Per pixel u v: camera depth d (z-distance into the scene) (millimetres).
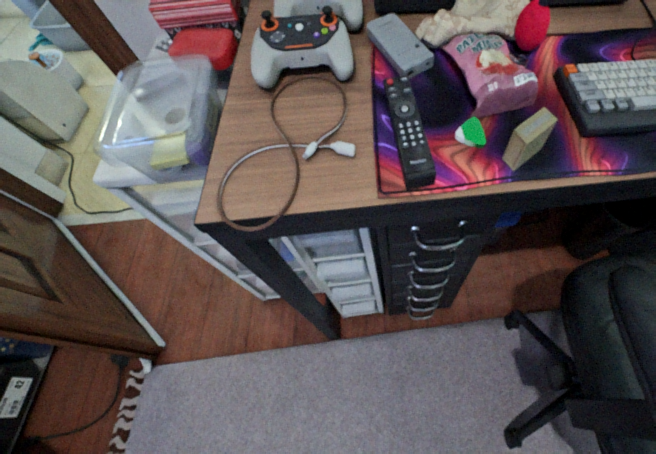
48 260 835
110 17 589
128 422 841
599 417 435
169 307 991
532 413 882
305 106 399
